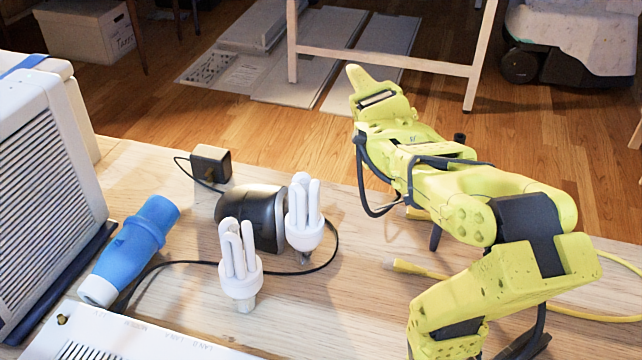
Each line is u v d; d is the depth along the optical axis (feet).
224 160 2.123
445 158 1.053
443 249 1.909
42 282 1.659
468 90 7.004
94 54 8.261
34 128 1.493
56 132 1.585
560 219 0.809
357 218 2.036
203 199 2.117
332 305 1.707
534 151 6.564
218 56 8.585
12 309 1.550
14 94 1.451
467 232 0.829
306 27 9.456
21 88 1.478
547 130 6.951
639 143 6.557
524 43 7.411
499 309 0.901
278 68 8.160
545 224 0.791
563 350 1.575
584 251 0.759
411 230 1.986
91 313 1.517
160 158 2.334
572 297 1.736
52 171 1.703
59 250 1.718
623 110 7.394
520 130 6.943
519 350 1.515
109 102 7.428
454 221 0.850
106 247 1.720
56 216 1.661
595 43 7.178
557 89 7.855
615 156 6.498
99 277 1.632
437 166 1.142
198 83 7.751
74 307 1.533
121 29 8.393
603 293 1.749
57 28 8.143
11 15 9.043
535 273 0.736
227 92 7.672
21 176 1.480
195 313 1.676
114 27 8.207
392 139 1.319
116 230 1.971
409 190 1.072
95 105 7.361
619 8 7.116
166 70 8.216
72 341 1.447
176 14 8.527
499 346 1.587
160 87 7.781
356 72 1.568
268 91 7.581
